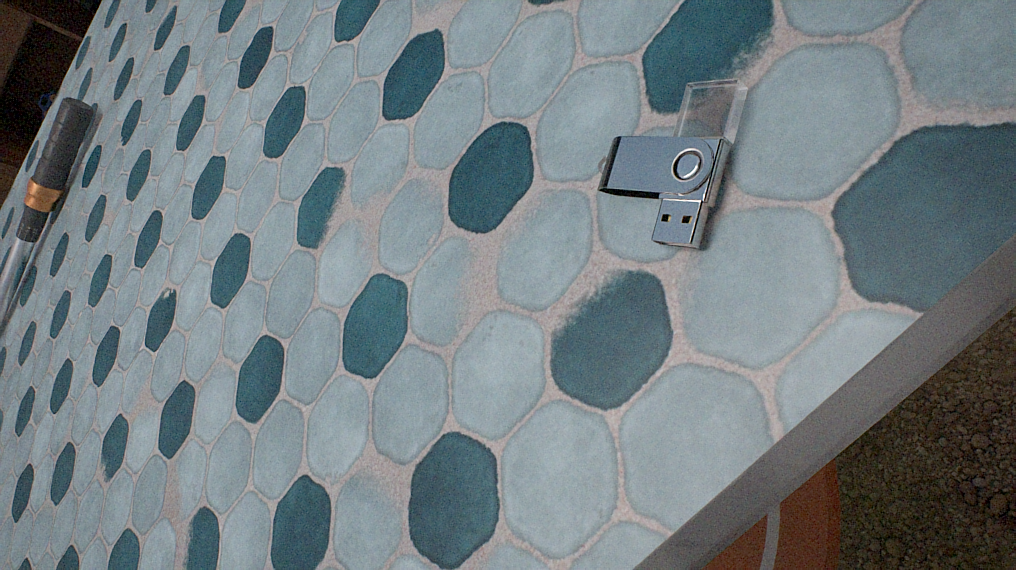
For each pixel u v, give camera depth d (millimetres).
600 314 191
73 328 521
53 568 424
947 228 138
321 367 278
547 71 231
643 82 201
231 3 464
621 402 179
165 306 408
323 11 362
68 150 620
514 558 190
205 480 320
